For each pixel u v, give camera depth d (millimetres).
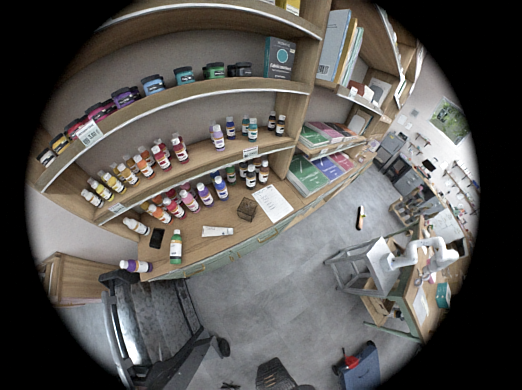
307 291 959
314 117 640
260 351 590
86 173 206
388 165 2257
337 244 1251
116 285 322
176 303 584
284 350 584
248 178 577
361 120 608
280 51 191
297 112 382
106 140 211
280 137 474
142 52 108
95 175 243
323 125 581
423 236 455
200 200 612
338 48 134
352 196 1719
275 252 1229
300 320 776
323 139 477
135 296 335
